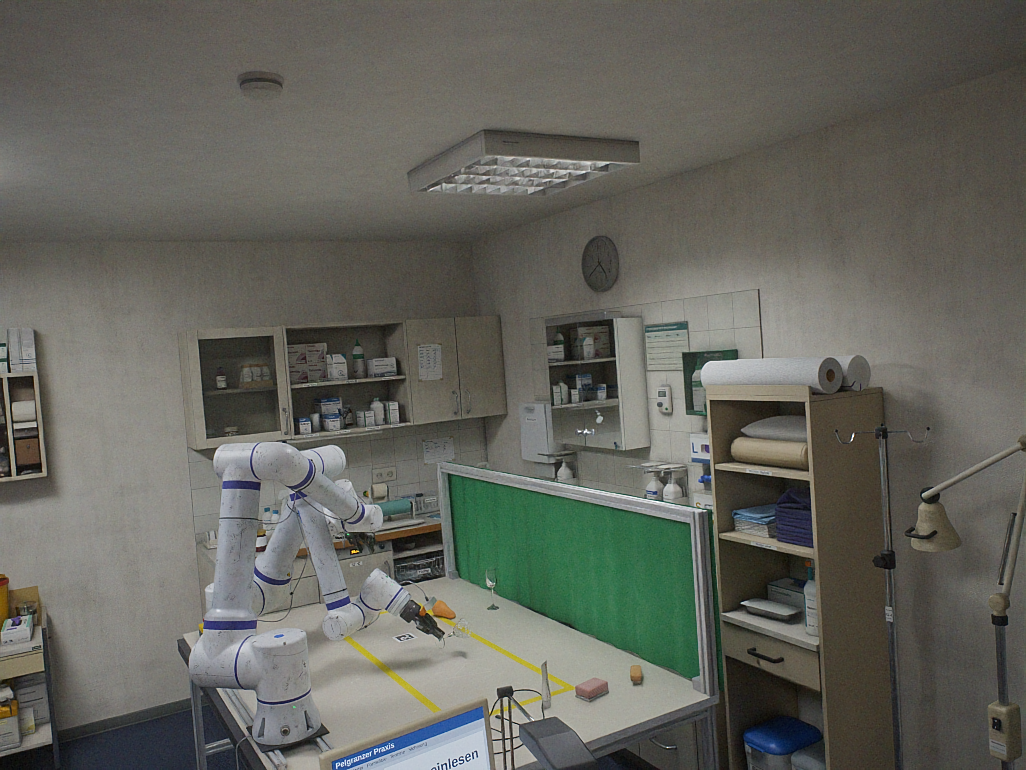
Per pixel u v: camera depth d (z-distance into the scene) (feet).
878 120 9.333
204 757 11.886
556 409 14.487
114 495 14.498
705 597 8.546
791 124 9.697
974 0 6.271
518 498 11.964
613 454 14.107
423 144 9.404
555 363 14.395
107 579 14.439
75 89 6.795
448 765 5.564
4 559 13.681
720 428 10.317
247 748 8.184
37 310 13.926
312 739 8.168
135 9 5.394
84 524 14.266
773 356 10.937
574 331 13.817
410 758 5.411
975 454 8.680
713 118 9.180
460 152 9.440
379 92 7.452
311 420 15.546
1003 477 8.445
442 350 16.456
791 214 10.493
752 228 11.069
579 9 5.924
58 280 14.081
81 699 14.233
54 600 14.038
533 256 15.843
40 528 13.939
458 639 10.852
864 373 9.199
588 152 9.617
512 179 10.644
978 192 8.428
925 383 9.104
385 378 15.906
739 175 11.190
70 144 8.366
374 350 16.829
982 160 8.366
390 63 6.737
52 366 14.034
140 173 9.782
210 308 15.298
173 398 14.979
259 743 7.985
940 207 8.790
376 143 9.211
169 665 14.932
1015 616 8.452
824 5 6.168
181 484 15.042
